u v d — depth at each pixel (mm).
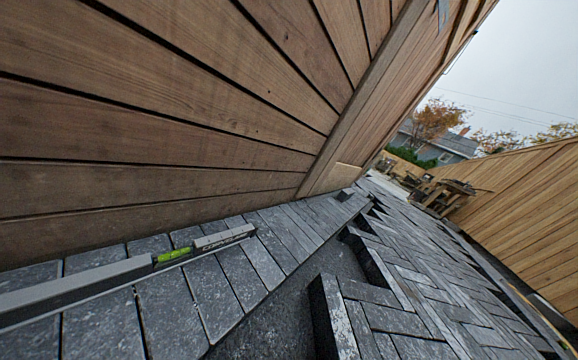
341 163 802
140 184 233
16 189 161
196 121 229
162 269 254
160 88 184
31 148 152
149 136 205
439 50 775
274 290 359
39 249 204
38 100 139
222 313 248
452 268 938
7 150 144
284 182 532
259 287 307
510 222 2003
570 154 2014
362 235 729
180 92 197
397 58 492
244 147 319
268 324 327
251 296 287
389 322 385
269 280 328
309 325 362
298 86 316
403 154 14157
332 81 376
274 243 422
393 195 2700
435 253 1034
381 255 652
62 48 131
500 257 1752
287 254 411
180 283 255
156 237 298
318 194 902
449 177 5843
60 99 146
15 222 175
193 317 229
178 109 207
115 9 136
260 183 438
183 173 266
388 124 1009
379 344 326
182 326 217
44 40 124
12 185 158
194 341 211
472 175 4200
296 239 483
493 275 1255
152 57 166
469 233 2491
